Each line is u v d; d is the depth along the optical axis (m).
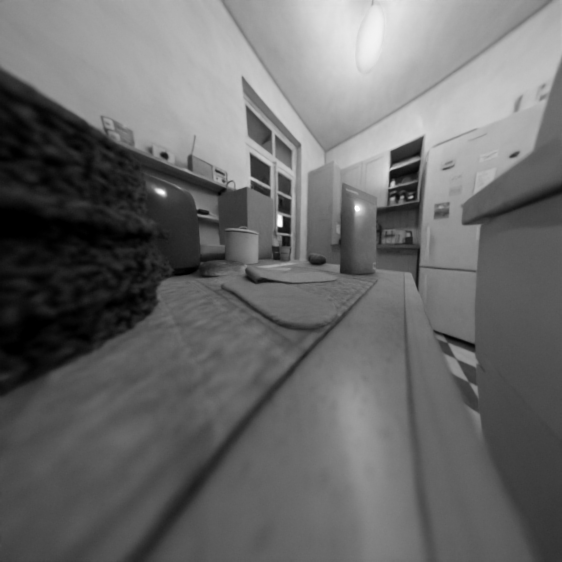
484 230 0.137
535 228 0.089
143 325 0.110
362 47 1.084
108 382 0.069
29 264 0.069
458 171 1.237
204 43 1.263
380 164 1.925
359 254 0.345
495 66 1.603
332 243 2.144
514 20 1.523
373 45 1.068
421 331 0.112
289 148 2.235
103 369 0.076
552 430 0.086
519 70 1.526
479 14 1.452
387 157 1.864
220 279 0.247
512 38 1.566
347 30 1.441
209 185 1.175
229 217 0.732
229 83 1.391
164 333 0.099
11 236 0.070
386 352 0.087
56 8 0.861
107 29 0.945
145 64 1.023
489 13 1.459
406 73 1.724
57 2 0.865
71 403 0.064
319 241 2.288
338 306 0.143
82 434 0.054
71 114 0.091
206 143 1.234
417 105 1.948
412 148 1.832
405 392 0.065
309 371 0.072
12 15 0.800
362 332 0.106
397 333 0.107
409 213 1.972
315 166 2.615
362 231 0.356
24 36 0.807
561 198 0.079
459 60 1.682
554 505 0.093
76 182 0.083
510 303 0.103
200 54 1.237
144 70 1.017
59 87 0.837
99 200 0.089
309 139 2.431
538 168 0.084
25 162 0.073
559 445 0.084
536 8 1.497
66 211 0.074
